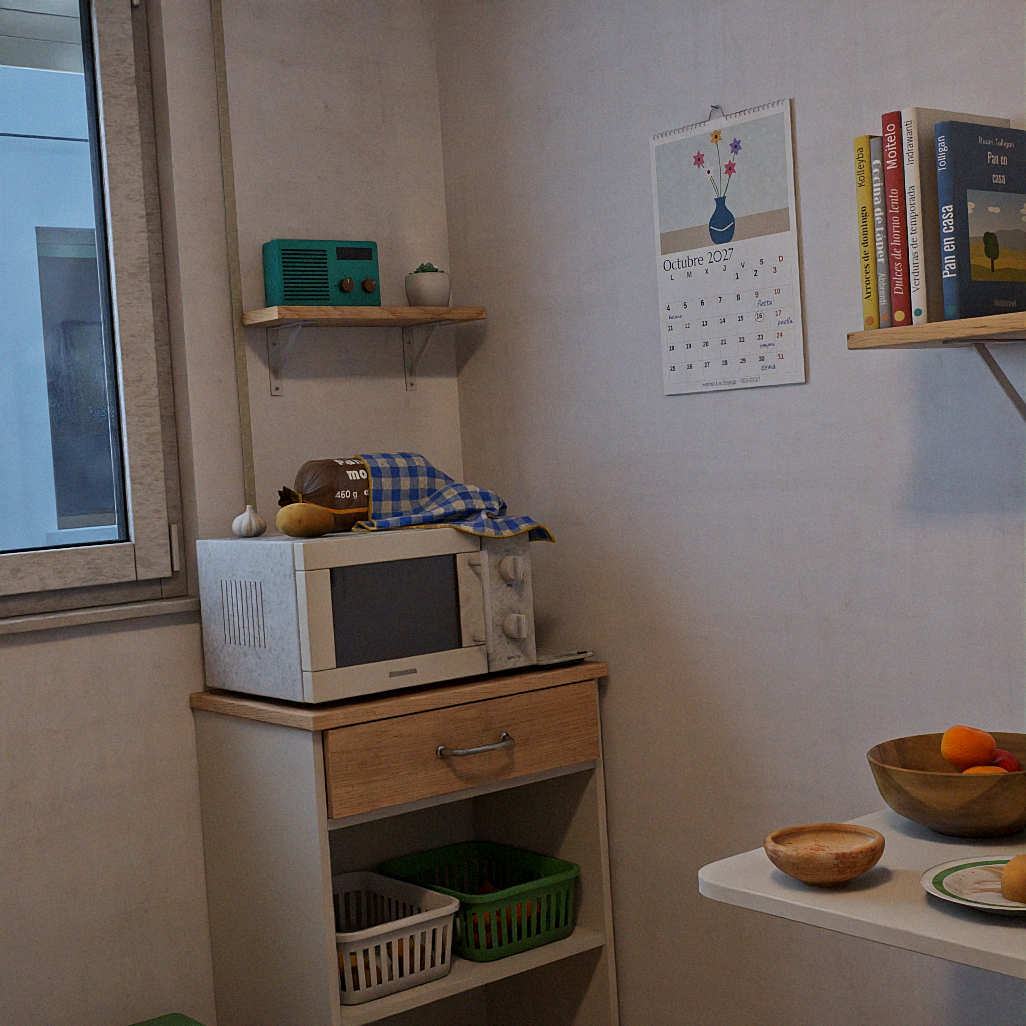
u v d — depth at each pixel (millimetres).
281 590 2429
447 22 2978
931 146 1939
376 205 2924
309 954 2434
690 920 2642
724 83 2445
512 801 2928
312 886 2412
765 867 1787
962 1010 2225
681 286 2541
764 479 2441
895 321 1963
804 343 2359
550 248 2794
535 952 2673
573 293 2756
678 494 2590
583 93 2698
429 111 3002
